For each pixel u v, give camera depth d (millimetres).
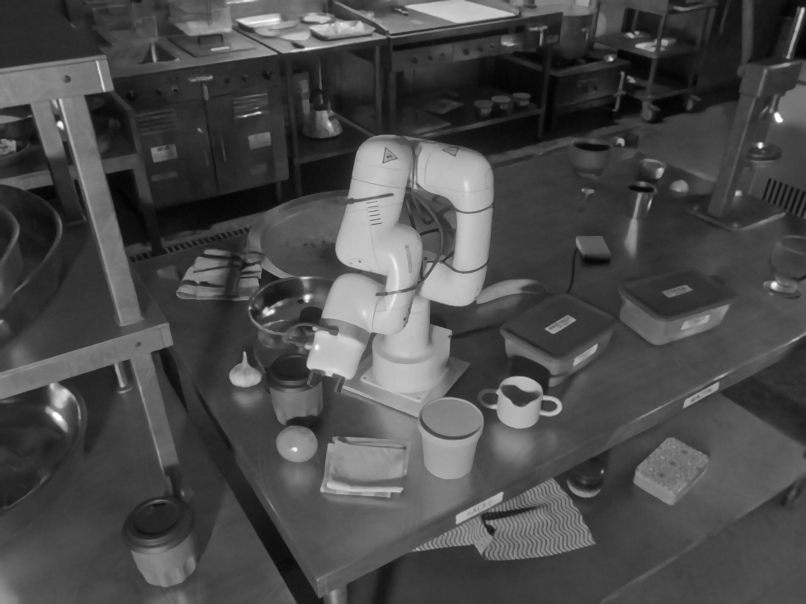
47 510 1085
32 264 1061
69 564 1054
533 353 1293
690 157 4535
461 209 1054
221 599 1005
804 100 3288
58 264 999
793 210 3499
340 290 1051
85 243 1117
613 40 5204
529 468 1159
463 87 5057
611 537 1837
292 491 1120
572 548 1807
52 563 1055
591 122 5086
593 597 1693
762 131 4925
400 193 1020
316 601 1686
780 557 2034
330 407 1283
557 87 4695
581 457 1216
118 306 916
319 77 4519
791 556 2036
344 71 4590
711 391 1360
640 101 5480
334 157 4548
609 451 2092
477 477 1143
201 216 3852
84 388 1388
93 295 991
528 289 1580
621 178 2129
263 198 4040
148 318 944
